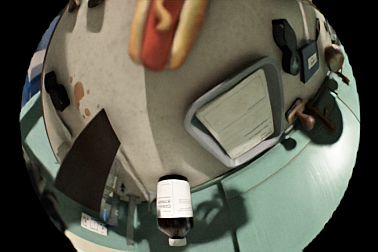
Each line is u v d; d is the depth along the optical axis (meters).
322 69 0.091
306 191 0.080
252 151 0.193
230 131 0.153
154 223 0.312
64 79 0.067
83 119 0.114
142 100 0.117
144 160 0.185
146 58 0.053
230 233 0.152
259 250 0.055
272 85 0.112
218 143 0.172
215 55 0.096
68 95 0.084
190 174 0.236
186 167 0.213
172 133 0.152
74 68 0.068
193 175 0.241
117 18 0.054
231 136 0.160
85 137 0.073
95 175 0.076
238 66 0.105
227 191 0.216
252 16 0.065
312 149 0.115
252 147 0.191
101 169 0.090
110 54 0.077
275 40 0.079
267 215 0.116
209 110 0.127
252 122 0.149
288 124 0.185
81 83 0.084
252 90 0.116
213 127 0.144
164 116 0.134
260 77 0.106
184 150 0.178
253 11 0.060
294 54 0.073
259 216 0.126
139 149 0.165
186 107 0.130
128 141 0.152
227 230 0.164
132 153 0.170
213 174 0.253
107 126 0.119
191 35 0.056
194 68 0.103
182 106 0.128
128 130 0.139
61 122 0.096
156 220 0.320
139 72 0.097
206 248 0.143
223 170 0.248
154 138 0.154
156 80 0.106
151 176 0.227
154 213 0.357
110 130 0.125
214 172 0.247
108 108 0.114
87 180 0.061
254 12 0.060
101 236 0.141
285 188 0.126
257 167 0.202
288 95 0.135
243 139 0.170
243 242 0.097
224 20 0.072
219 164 0.224
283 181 0.140
